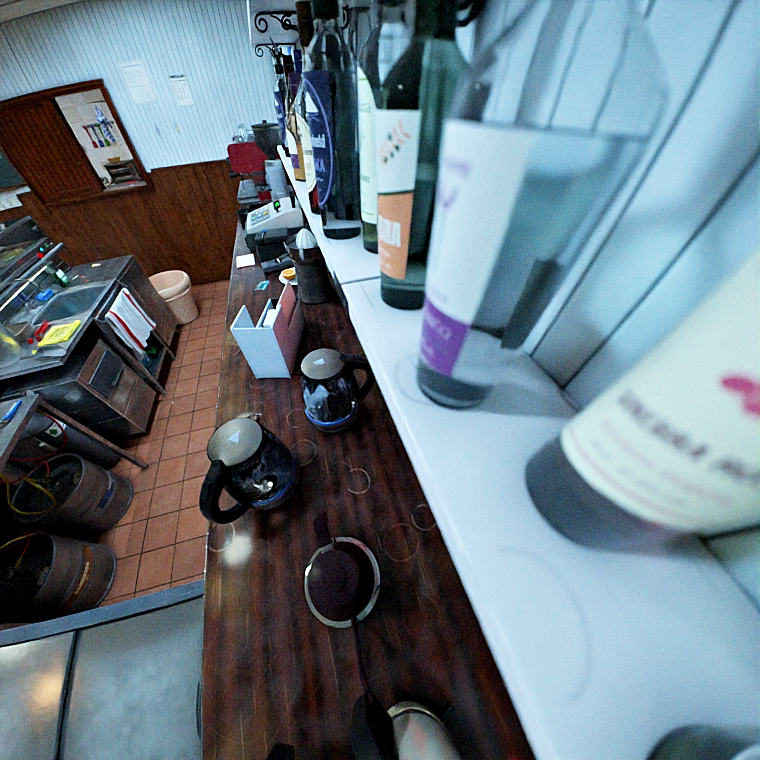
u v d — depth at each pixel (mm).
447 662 447
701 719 100
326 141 348
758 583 127
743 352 65
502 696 415
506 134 84
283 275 1290
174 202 2671
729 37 88
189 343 2615
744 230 109
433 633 474
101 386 1546
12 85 1662
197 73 2026
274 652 458
